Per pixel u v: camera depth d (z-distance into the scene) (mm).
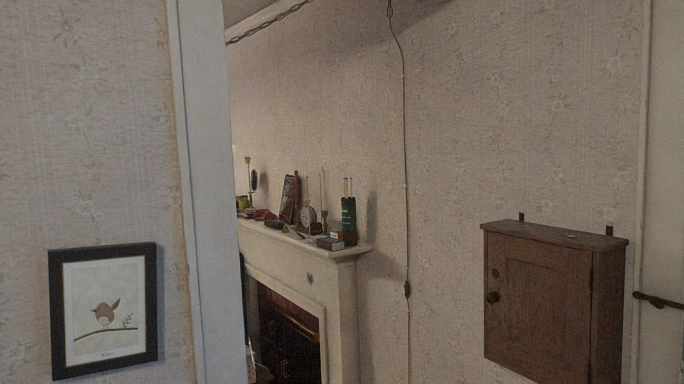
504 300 1394
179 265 1136
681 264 1084
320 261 2308
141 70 1058
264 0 2625
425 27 1715
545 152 1365
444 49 1649
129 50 1042
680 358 1101
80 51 995
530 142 1403
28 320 990
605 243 1158
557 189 1346
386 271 2055
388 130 1949
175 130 1093
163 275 1120
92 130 1019
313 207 2540
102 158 1034
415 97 1795
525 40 1383
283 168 2796
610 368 1214
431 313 1840
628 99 1164
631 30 1143
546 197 1377
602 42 1202
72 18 983
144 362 1088
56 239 1003
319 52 2335
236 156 3414
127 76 1044
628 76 1159
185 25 1079
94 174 1028
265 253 2881
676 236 1087
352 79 2125
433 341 1847
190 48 1089
